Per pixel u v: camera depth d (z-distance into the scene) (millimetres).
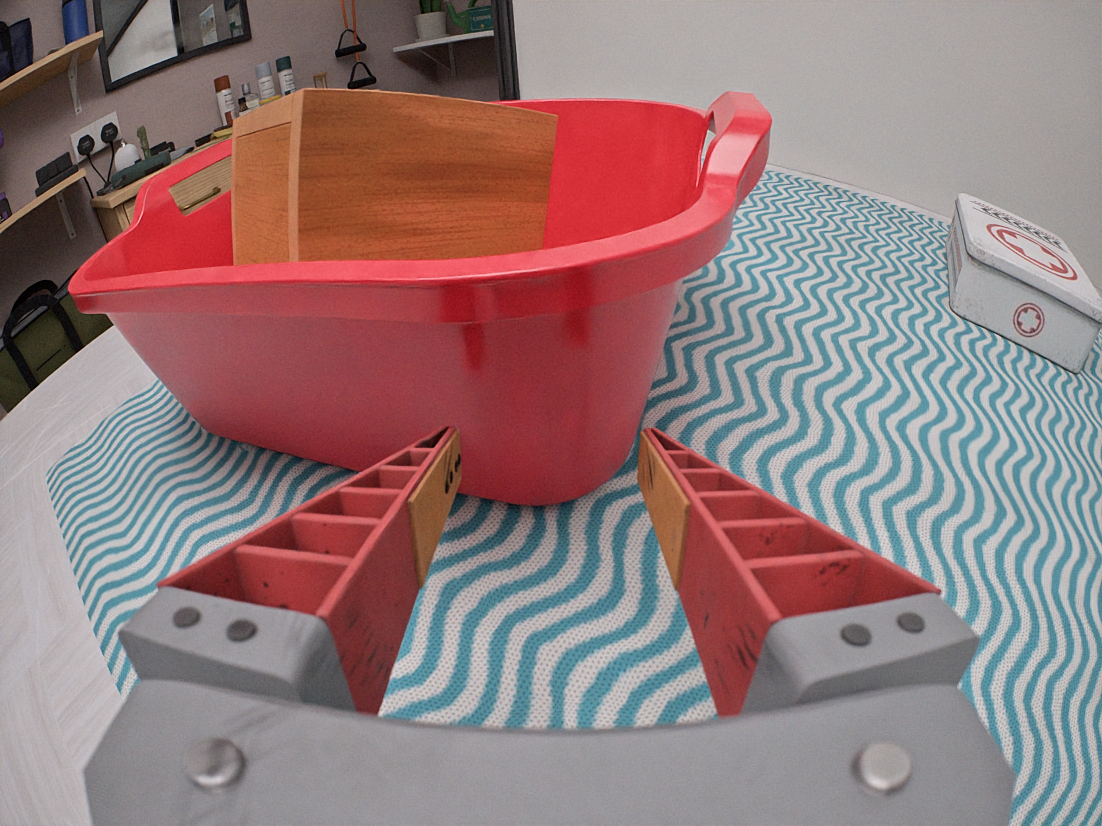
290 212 174
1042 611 154
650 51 675
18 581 183
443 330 139
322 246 183
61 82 590
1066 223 425
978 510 206
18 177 603
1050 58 304
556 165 371
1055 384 276
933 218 547
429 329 140
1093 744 92
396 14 1391
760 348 319
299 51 1179
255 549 73
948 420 258
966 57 398
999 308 315
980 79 404
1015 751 111
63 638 163
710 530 88
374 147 180
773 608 62
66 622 171
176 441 280
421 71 1615
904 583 66
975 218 358
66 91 619
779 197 559
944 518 206
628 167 357
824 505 222
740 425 267
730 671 71
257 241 217
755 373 300
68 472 260
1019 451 232
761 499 103
